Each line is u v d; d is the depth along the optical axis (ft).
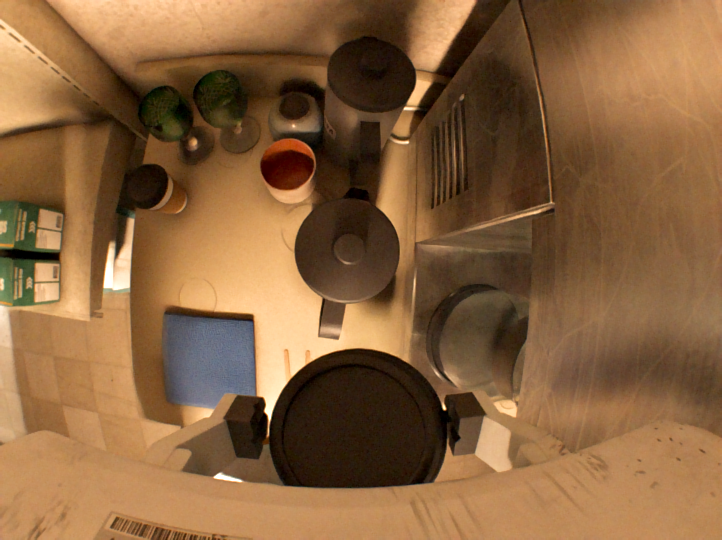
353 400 0.308
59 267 1.162
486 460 0.272
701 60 0.182
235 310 1.455
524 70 0.563
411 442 0.276
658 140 0.274
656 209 0.291
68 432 3.538
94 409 3.697
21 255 1.113
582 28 0.366
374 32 1.061
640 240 0.320
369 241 0.889
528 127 0.577
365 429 0.289
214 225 1.443
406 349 1.444
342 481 0.258
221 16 0.898
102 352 3.787
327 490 0.165
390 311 1.587
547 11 0.442
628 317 0.335
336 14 0.953
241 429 0.268
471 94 0.839
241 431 0.268
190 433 0.230
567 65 0.427
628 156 0.331
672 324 0.260
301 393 0.317
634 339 0.319
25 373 3.390
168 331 1.345
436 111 1.150
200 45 1.056
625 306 0.342
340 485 0.256
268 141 1.494
